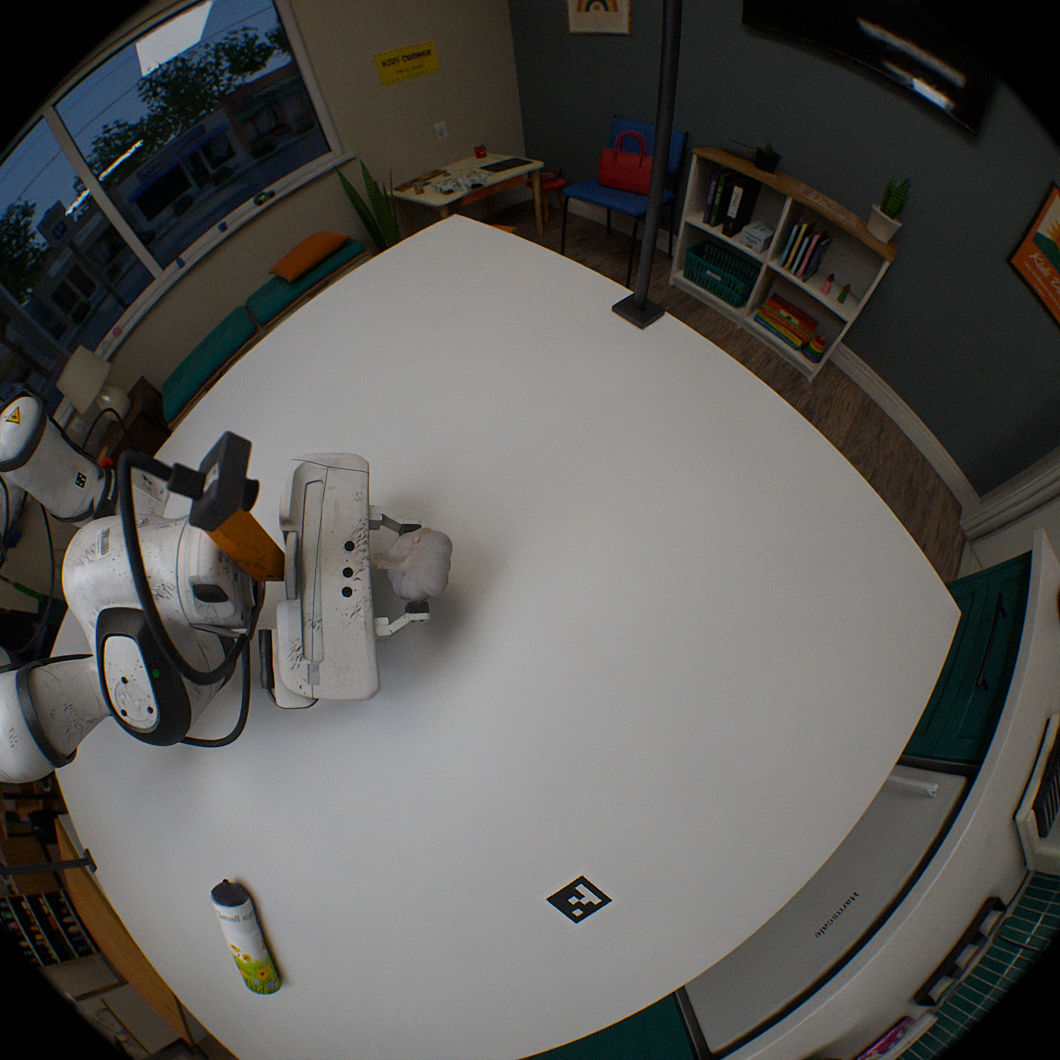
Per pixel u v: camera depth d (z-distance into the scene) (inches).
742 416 17.11
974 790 6.84
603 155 45.52
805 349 53.04
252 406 20.37
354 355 20.55
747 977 9.48
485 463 17.21
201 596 6.92
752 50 16.22
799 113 22.38
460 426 17.98
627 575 15.13
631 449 16.89
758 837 11.00
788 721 12.54
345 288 23.50
